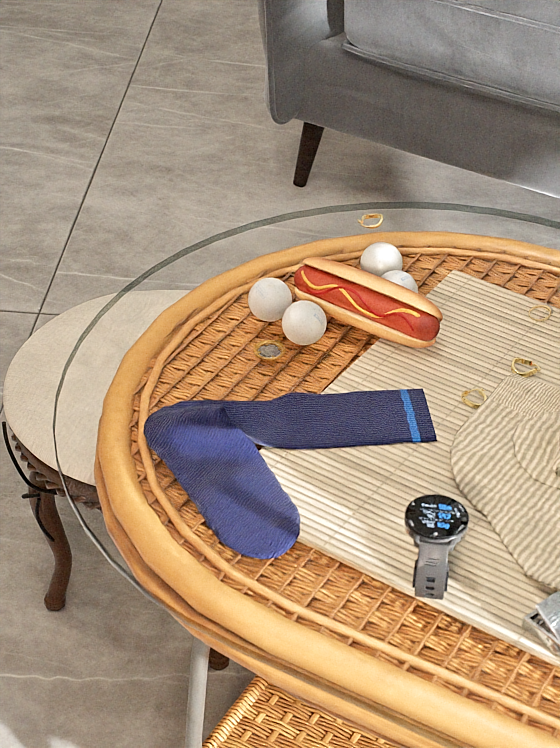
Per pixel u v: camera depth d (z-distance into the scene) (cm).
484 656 107.4
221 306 140.1
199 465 120.3
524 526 114.5
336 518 115.6
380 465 120.4
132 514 117.9
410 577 110.9
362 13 223.4
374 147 262.0
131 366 132.0
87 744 162.6
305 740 145.0
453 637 109.1
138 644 173.6
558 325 135.2
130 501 118.8
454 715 103.0
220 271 232.2
